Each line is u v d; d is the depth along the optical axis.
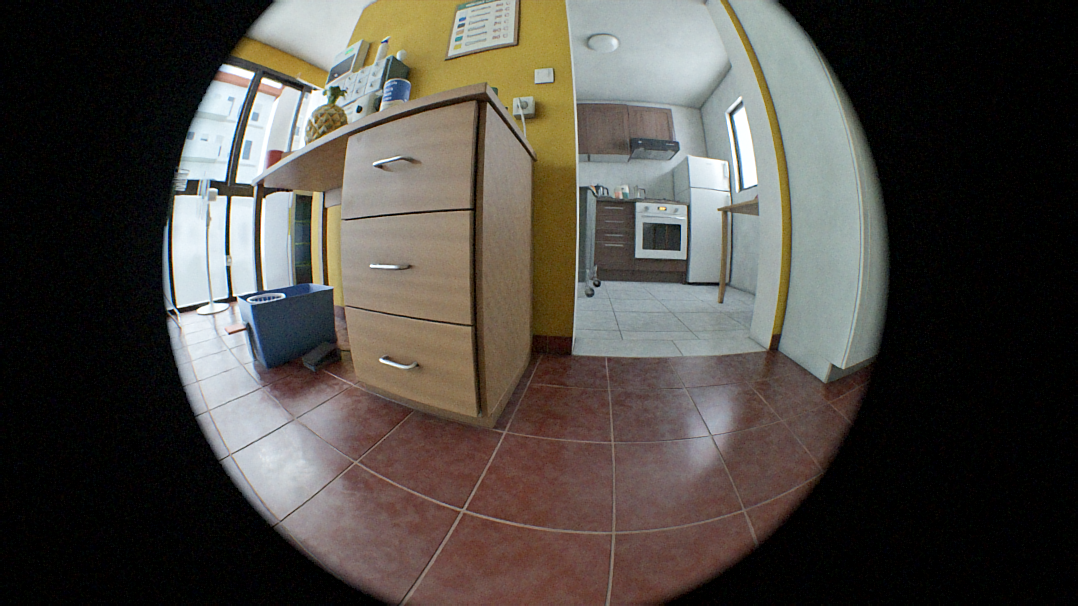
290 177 0.791
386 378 0.584
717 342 1.021
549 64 0.948
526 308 0.893
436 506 0.317
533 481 0.403
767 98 0.710
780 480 0.216
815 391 0.422
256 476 0.191
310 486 0.257
